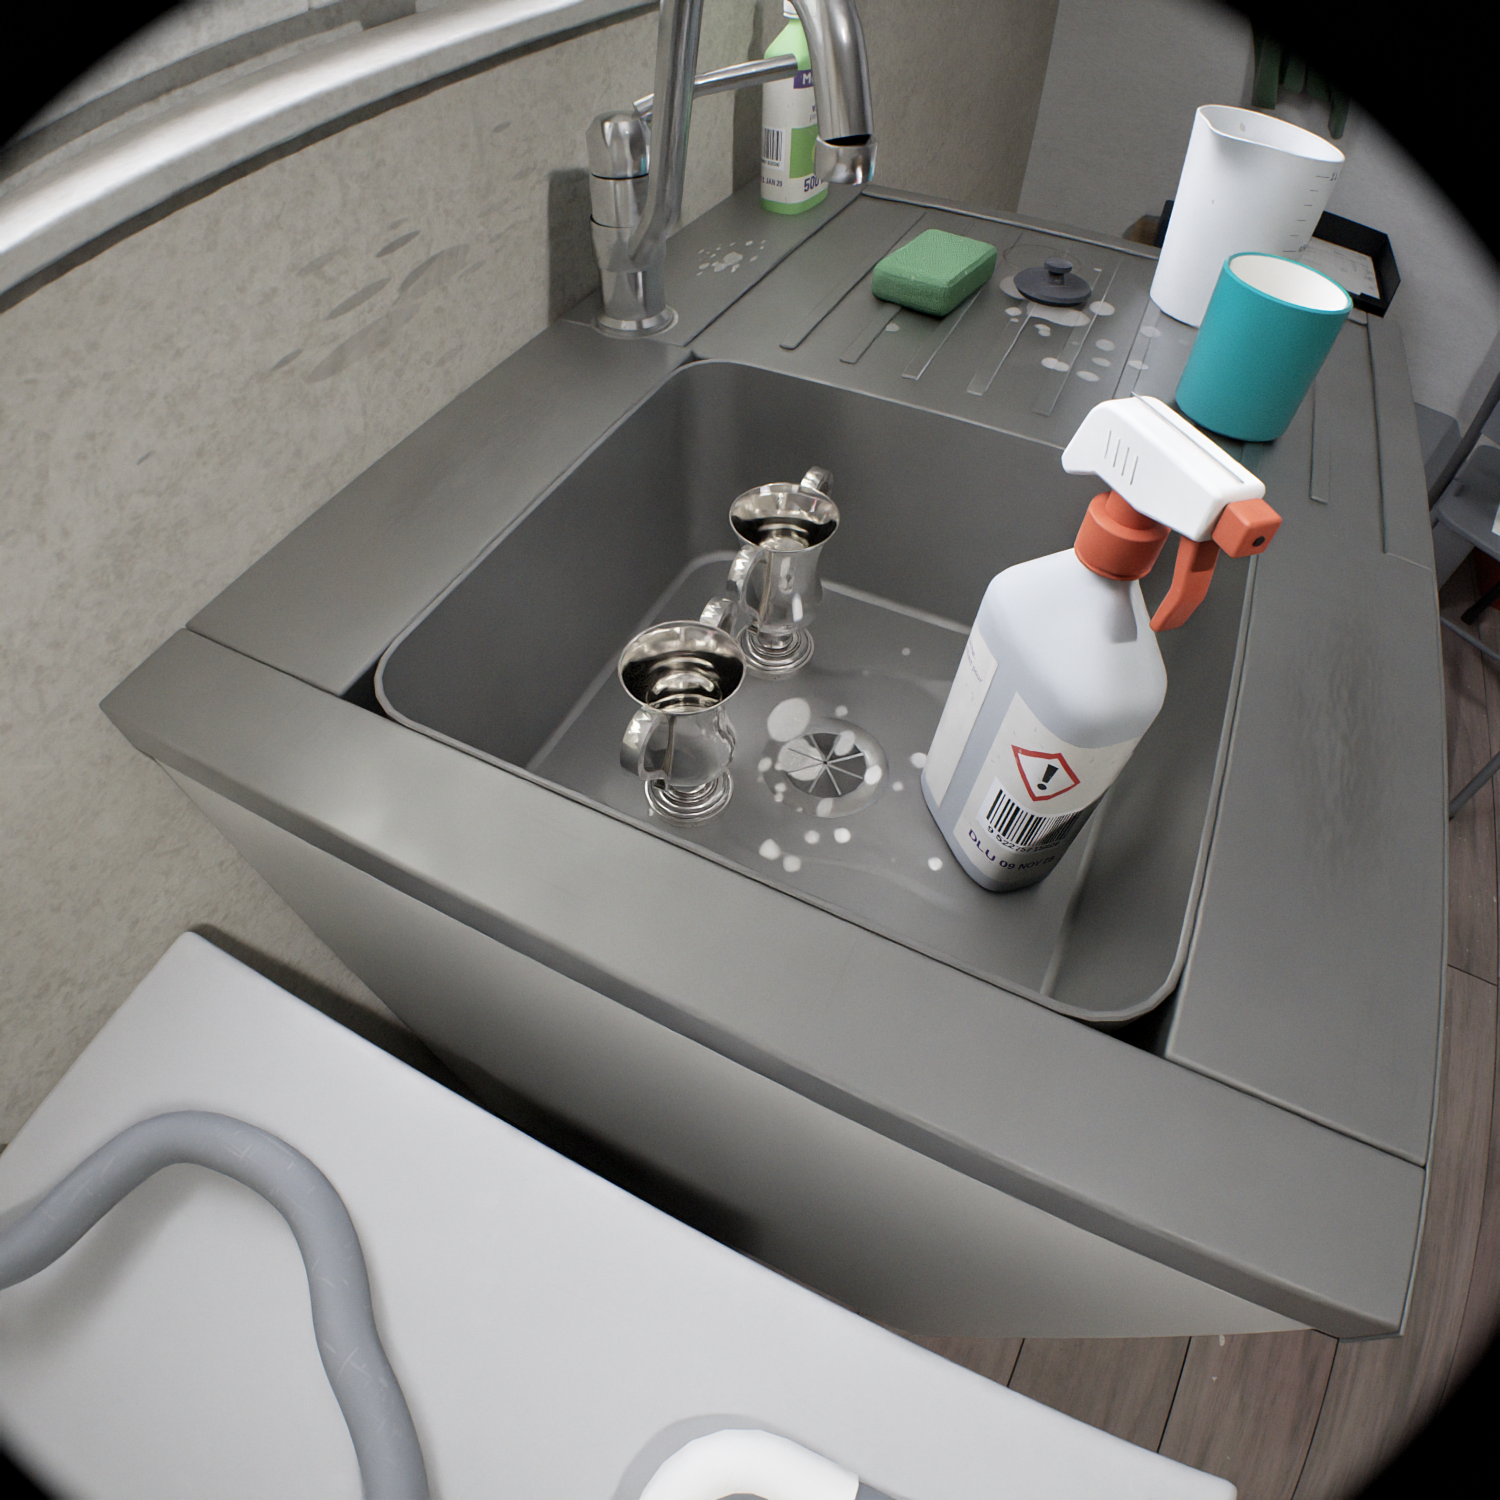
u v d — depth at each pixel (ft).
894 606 2.098
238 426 1.335
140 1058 1.116
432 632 1.398
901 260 1.926
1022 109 5.345
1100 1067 0.933
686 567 2.187
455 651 1.471
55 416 1.054
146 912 1.554
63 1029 1.457
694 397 1.866
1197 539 0.932
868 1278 2.138
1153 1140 0.885
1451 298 5.257
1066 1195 0.865
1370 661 1.285
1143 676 1.165
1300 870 1.070
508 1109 3.075
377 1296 0.951
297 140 1.184
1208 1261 0.828
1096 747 1.232
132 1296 0.940
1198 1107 0.903
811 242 2.213
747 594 1.804
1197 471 0.906
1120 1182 0.862
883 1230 1.501
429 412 1.729
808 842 1.718
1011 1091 0.922
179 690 1.288
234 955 1.831
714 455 1.999
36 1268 0.874
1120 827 1.572
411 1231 0.994
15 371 0.975
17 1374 0.872
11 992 1.326
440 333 1.658
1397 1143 0.864
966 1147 0.894
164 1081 1.098
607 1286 0.959
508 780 1.176
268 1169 0.969
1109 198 6.085
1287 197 1.611
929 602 2.050
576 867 1.094
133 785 1.425
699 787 1.736
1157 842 1.298
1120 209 6.109
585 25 1.596
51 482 1.089
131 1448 0.838
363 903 1.415
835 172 0.963
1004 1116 0.907
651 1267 0.971
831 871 1.679
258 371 1.323
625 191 1.622
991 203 5.575
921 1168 1.050
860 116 0.917
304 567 1.446
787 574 1.711
